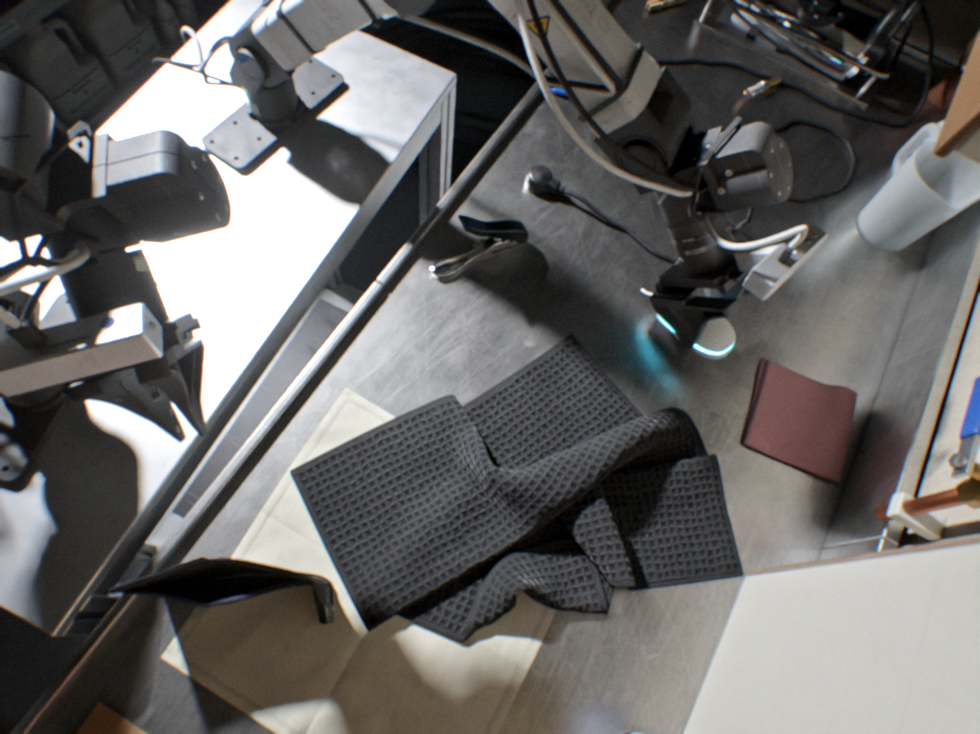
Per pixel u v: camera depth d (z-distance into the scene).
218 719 0.569
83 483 0.606
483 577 0.635
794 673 0.106
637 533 0.666
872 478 0.666
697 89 0.934
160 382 0.432
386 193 0.822
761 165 0.531
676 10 0.997
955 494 0.505
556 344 0.745
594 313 0.769
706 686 0.133
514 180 0.836
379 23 0.566
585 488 0.631
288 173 0.768
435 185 1.028
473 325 0.747
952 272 0.756
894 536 0.593
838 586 0.109
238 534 0.631
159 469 0.618
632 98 0.520
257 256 0.719
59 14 1.698
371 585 0.612
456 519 0.646
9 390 0.357
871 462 0.686
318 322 1.457
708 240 0.610
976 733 0.069
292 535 0.634
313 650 0.597
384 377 0.711
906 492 0.612
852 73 0.945
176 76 0.808
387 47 0.864
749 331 0.781
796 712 0.100
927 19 0.906
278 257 0.722
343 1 0.568
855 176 0.898
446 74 0.855
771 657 0.116
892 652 0.088
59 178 0.385
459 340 0.738
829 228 0.857
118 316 0.361
